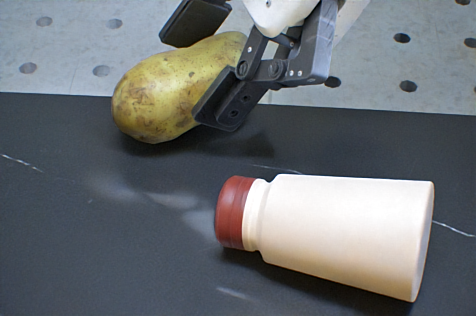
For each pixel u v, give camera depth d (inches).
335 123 22.21
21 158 21.17
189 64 20.74
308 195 17.81
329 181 18.06
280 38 19.48
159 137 20.79
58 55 24.08
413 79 23.64
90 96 22.75
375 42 24.71
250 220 18.22
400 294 17.41
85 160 21.16
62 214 19.96
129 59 23.99
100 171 20.92
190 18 21.88
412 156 21.45
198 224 19.85
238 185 18.57
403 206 17.11
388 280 17.21
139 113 20.30
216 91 20.02
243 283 18.74
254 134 21.88
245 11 25.59
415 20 25.49
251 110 20.86
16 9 25.55
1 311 18.06
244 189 18.45
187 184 20.68
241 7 25.72
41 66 23.74
